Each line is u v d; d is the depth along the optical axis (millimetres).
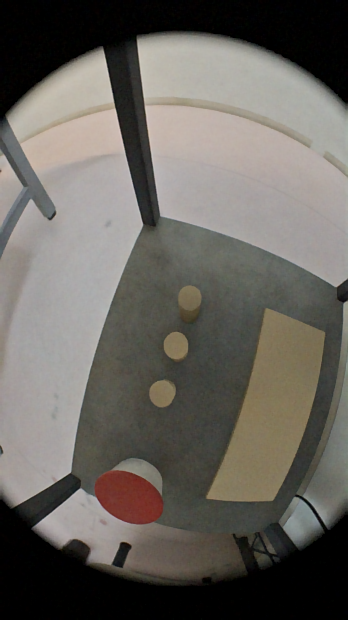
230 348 336
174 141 753
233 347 336
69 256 605
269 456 270
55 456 435
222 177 676
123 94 132
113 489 197
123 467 236
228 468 269
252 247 382
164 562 302
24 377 502
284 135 826
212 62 496
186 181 670
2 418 449
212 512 252
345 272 575
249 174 685
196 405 314
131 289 365
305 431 288
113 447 294
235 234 607
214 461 286
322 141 688
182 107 895
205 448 294
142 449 295
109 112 945
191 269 372
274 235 608
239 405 311
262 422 289
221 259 376
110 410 312
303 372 306
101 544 319
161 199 648
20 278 596
